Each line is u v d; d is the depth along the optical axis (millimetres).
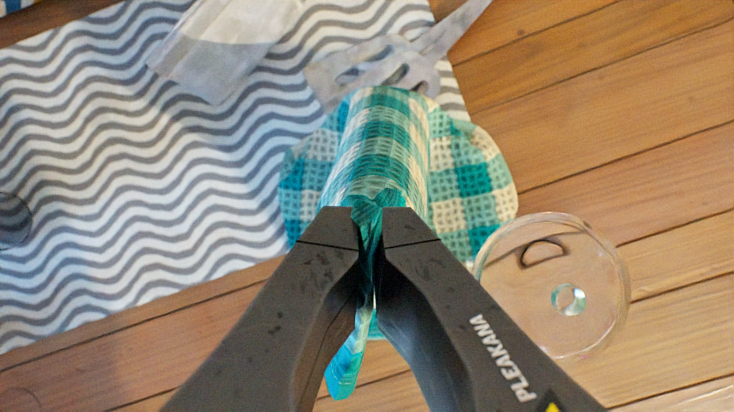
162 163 358
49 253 367
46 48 373
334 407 339
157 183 359
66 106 369
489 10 334
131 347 358
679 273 315
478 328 78
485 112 333
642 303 317
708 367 311
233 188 352
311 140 326
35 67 373
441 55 327
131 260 359
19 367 368
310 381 83
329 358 98
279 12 318
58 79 371
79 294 363
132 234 360
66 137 368
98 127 366
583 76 326
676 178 316
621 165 321
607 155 322
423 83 337
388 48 341
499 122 331
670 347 314
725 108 315
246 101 352
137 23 364
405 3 340
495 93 332
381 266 99
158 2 363
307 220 331
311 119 346
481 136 325
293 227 330
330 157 325
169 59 272
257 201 349
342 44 345
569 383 70
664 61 320
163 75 279
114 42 366
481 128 333
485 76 333
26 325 368
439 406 86
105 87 366
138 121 362
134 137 362
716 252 312
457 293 86
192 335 353
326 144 322
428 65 329
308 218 331
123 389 358
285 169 342
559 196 325
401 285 92
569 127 326
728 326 310
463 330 78
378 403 335
